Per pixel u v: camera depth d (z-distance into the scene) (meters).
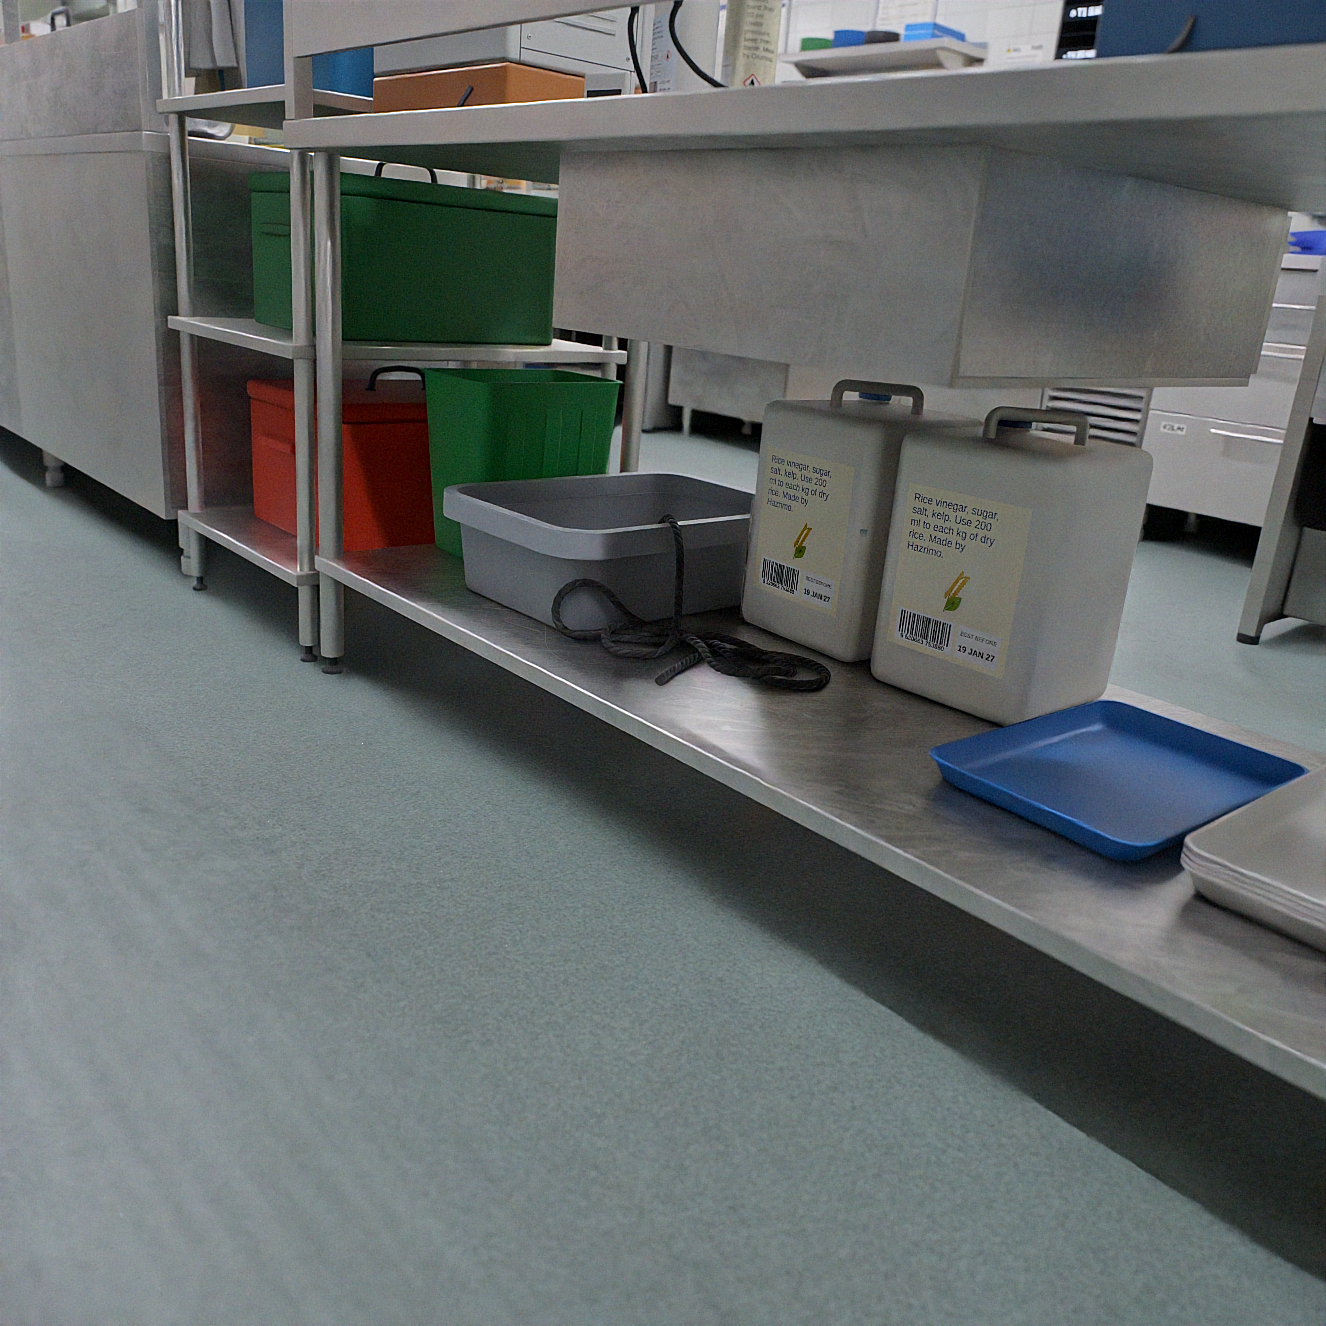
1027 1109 1.070
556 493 1.935
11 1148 0.929
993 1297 0.867
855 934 1.334
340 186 1.924
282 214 2.070
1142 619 2.769
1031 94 0.853
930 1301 0.859
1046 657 1.399
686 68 1.319
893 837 1.121
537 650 1.566
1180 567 3.357
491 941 1.262
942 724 1.422
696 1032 1.140
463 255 2.098
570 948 1.261
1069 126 0.849
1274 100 0.734
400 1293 0.830
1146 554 3.494
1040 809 1.151
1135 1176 0.999
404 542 2.194
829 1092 1.071
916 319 1.063
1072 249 1.111
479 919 1.301
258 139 2.678
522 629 1.648
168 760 1.624
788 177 1.150
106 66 2.249
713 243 1.239
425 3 1.413
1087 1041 1.176
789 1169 0.975
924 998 1.224
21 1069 1.016
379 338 2.043
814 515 1.608
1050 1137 1.037
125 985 1.139
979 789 1.209
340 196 1.932
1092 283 1.149
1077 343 1.163
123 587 2.371
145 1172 0.917
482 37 1.537
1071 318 1.143
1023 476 1.340
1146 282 1.213
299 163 1.787
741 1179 0.960
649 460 4.427
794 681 1.496
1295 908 0.975
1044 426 3.782
